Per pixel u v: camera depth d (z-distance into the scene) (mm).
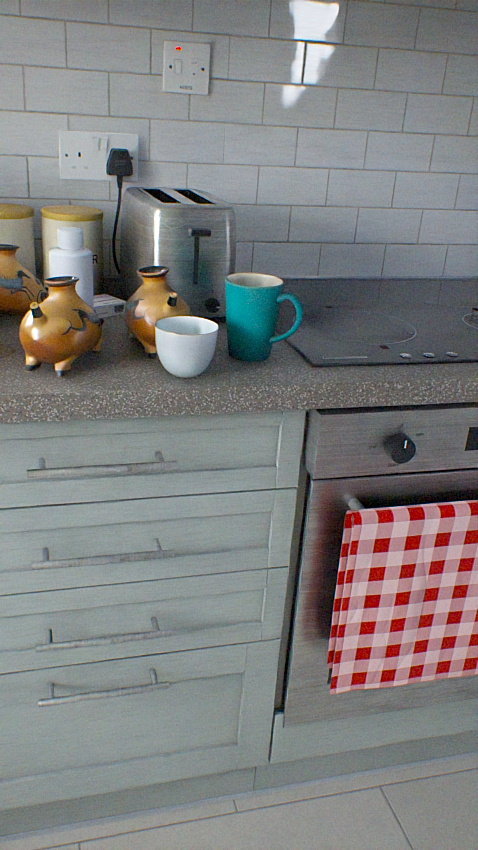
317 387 1069
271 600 1256
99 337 1079
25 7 1326
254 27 1431
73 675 1216
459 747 1635
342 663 1209
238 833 1452
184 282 1239
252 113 1492
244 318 1097
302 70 1483
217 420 1096
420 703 1388
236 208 1559
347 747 1449
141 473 1107
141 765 1332
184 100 1451
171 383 1035
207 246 1229
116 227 1487
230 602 1246
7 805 1291
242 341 1116
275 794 1537
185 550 1183
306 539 1171
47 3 1332
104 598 1171
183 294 1247
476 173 1662
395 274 1711
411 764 1615
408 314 1415
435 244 1706
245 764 1397
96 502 1103
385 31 1494
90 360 1098
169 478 1115
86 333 1035
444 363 1184
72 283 1035
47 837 1421
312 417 1118
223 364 1118
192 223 1210
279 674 1355
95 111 1420
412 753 1604
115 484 1096
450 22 1518
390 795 1552
